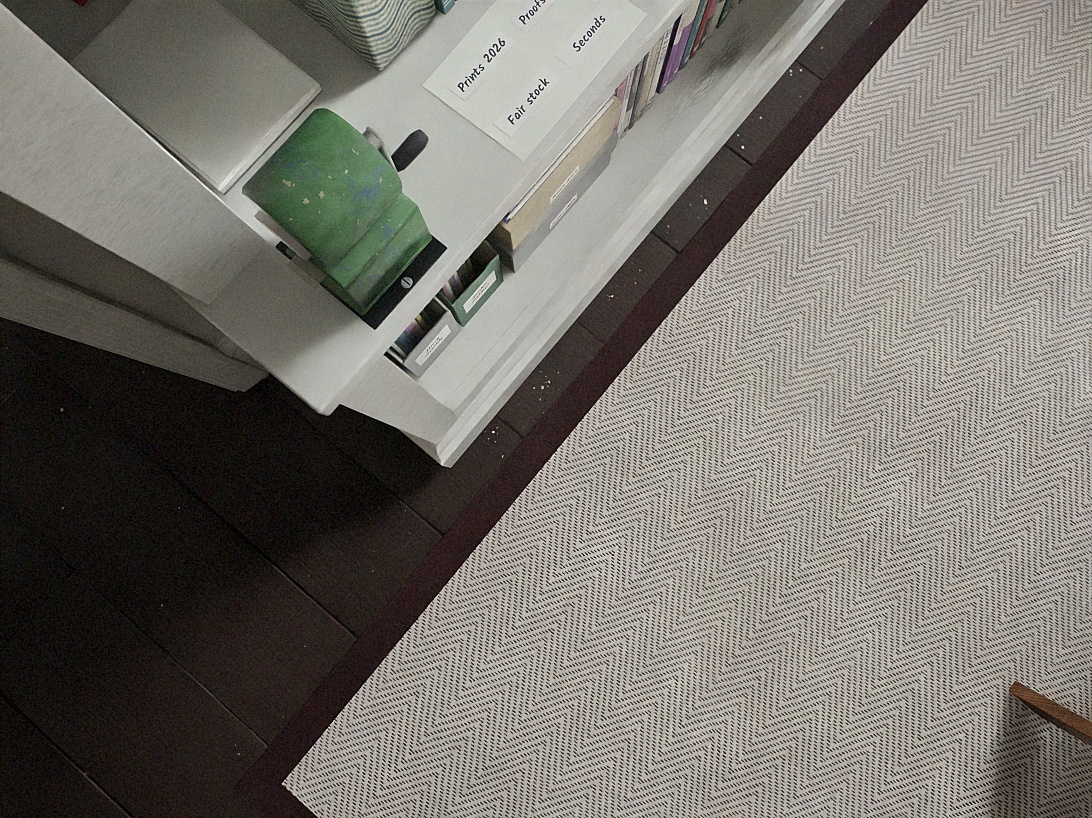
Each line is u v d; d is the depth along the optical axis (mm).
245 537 1134
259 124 482
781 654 1097
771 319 1170
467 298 885
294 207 360
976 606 1109
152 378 1154
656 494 1129
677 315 1170
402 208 420
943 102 1225
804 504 1129
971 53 1238
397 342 839
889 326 1170
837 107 1222
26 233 619
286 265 478
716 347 1163
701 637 1099
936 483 1135
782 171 1205
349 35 475
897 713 1086
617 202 993
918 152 1212
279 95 485
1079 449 1144
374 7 444
